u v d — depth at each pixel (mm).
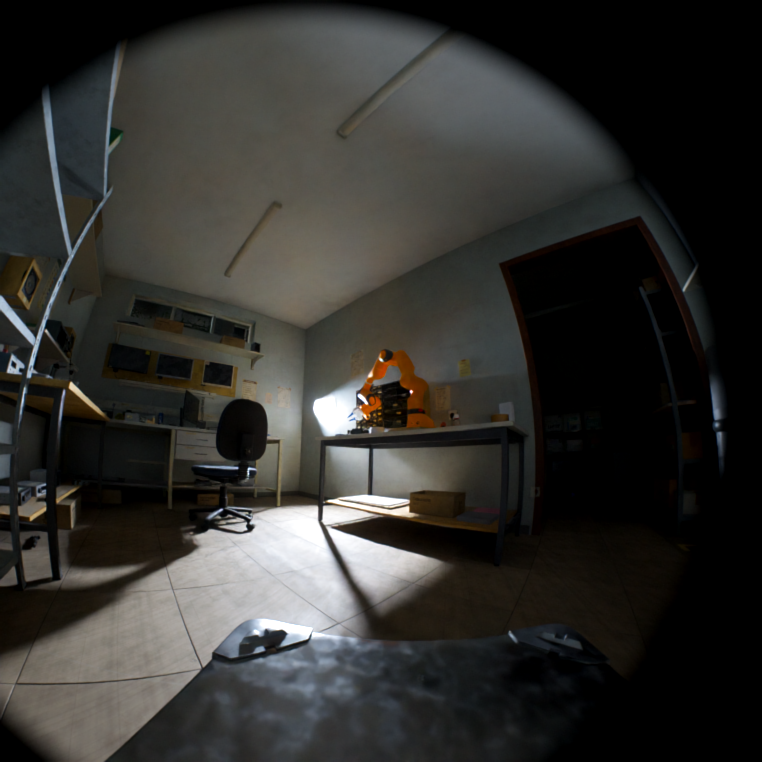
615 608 356
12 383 581
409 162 1176
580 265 1508
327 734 101
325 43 453
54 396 685
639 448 1697
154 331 2541
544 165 801
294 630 239
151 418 2434
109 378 2390
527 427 1450
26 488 770
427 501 1559
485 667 141
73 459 2086
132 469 2478
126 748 63
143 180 1261
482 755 60
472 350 1865
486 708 96
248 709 122
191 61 491
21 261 643
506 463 1028
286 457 3673
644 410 1070
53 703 184
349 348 3179
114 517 1549
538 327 2910
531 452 1406
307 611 763
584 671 85
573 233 1009
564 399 3043
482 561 1057
